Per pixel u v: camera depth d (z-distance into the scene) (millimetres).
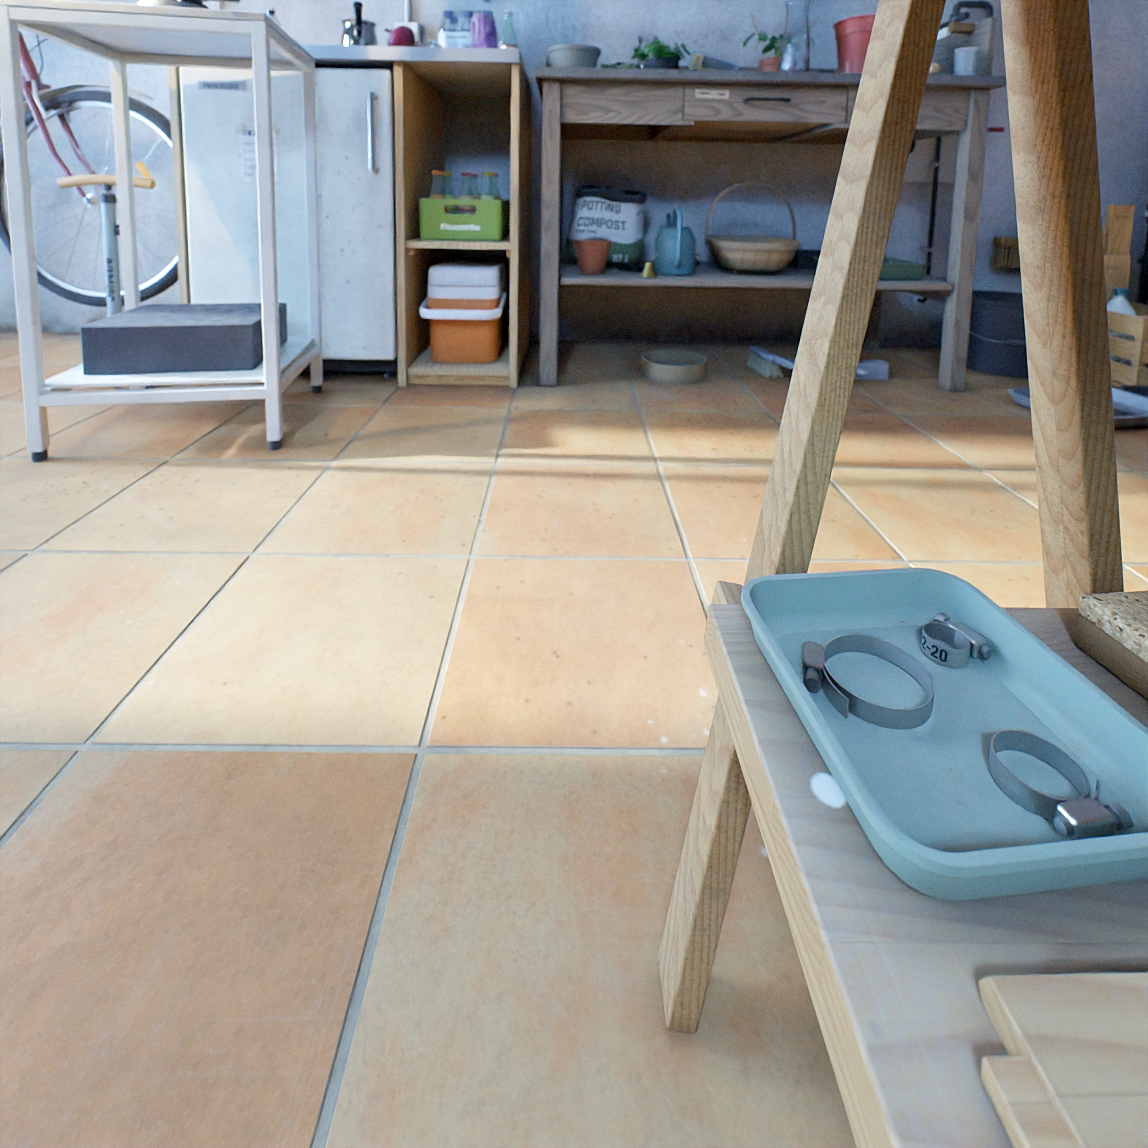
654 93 1677
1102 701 260
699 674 703
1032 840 226
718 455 1302
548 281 1717
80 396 1212
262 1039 395
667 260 1814
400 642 745
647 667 712
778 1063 388
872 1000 181
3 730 615
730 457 1293
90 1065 381
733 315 2314
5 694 658
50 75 2198
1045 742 255
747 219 2273
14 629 755
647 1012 411
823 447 355
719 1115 366
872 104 349
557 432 1413
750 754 273
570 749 607
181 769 577
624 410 1570
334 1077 380
